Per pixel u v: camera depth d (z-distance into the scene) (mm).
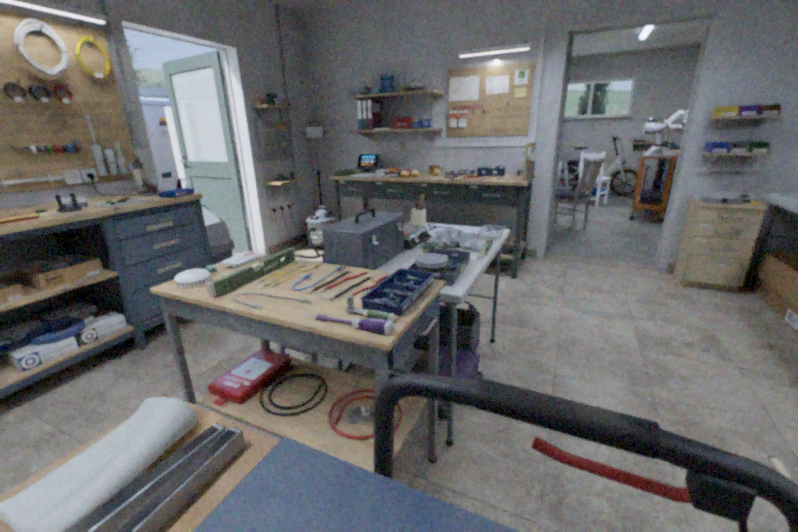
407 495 180
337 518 170
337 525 167
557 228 4977
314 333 987
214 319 1161
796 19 2568
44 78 2243
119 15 2572
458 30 3494
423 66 3730
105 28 2507
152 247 2328
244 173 3865
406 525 166
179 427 1051
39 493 909
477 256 1672
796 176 2808
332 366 1982
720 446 1526
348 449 1165
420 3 3564
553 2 3121
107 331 2179
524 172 2998
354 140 4313
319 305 1089
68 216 1892
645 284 3125
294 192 4406
